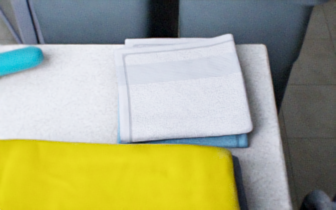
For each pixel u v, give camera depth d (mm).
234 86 638
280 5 886
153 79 647
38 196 513
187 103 623
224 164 522
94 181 528
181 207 502
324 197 625
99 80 692
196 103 623
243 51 723
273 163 611
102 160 542
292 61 999
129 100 626
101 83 689
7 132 641
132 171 532
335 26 2063
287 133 1746
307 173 1650
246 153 620
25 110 662
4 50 727
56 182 525
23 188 512
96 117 654
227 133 602
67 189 521
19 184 512
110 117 654
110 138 634
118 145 556
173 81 645
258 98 672
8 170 515
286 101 1830
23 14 1741
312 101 1829
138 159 537
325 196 628
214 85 640
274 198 583
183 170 523
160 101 625
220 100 626
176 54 673
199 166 523
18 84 689
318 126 1763
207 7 919
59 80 693
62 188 522
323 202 618
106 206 511
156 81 645
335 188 1616
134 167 534
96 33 1018
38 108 664
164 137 598
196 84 642
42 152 536
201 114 612
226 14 920
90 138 635
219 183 507
